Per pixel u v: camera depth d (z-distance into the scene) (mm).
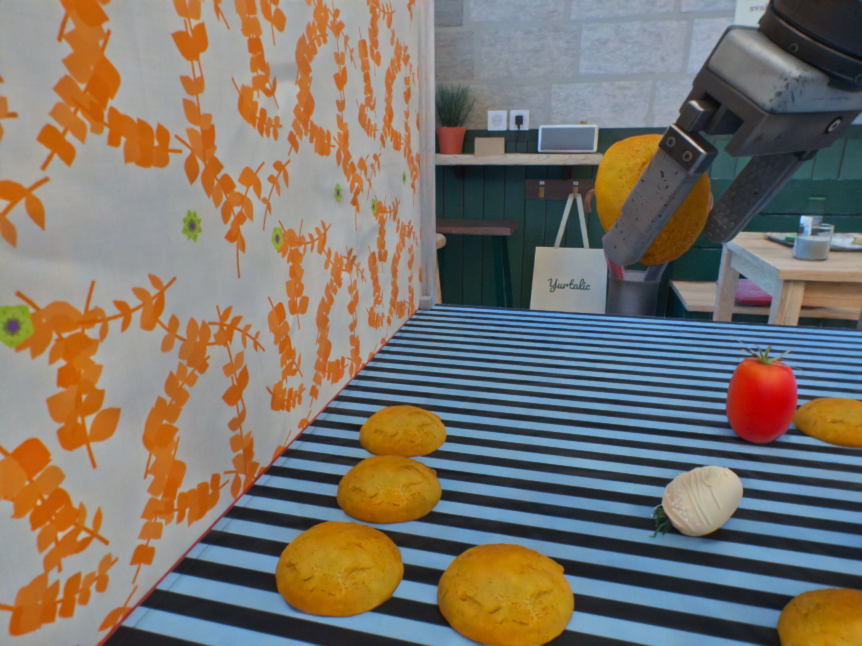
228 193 392
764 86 208
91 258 284
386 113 697
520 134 2534
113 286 299
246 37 400
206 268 374
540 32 2400
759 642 305
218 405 397
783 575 352
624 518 406
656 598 335
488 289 2799
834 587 342
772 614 323
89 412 289
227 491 415
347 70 573
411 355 717
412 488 408
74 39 266
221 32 372
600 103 2429
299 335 510
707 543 380
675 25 2277
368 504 401
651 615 323
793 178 2346
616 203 281
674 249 296
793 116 220
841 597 300
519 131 2514
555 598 311
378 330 723
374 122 658
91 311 286
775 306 1460
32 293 254
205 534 393
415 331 806
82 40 270
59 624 280
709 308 2145
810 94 211
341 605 321
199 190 361
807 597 309
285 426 496
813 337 767
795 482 446
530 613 303
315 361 547
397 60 723
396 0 704
